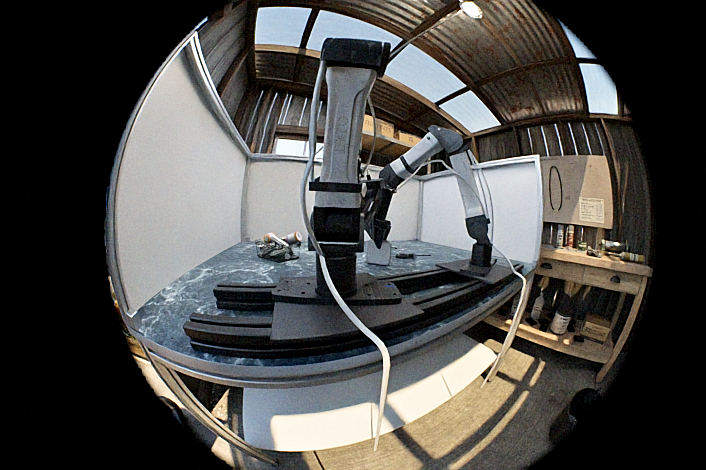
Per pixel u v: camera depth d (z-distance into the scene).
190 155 0.241
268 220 0.946
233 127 0.455
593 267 0.454
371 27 0.666
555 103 0.741
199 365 0.076
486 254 0.418
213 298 0.218
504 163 0.761
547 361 0.616
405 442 0.361
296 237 0.614
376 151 1.866
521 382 0.560
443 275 0.436
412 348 0.238
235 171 0.658
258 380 0.129
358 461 0.234
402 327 0.226
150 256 0.109
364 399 0.506
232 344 0.121
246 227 0.876
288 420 0.304
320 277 0.230
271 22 0.370
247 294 0.224
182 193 0.241
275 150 1.395
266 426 0.227
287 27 0.508
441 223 1.275
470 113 1.627
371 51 0.134
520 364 0.731
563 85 0.446
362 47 0.129
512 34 0.325
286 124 1.419
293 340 0.139
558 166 0.943
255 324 0.151
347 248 0.238
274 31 0.497
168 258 0.182
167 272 0.170
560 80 0.426
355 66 0.153
